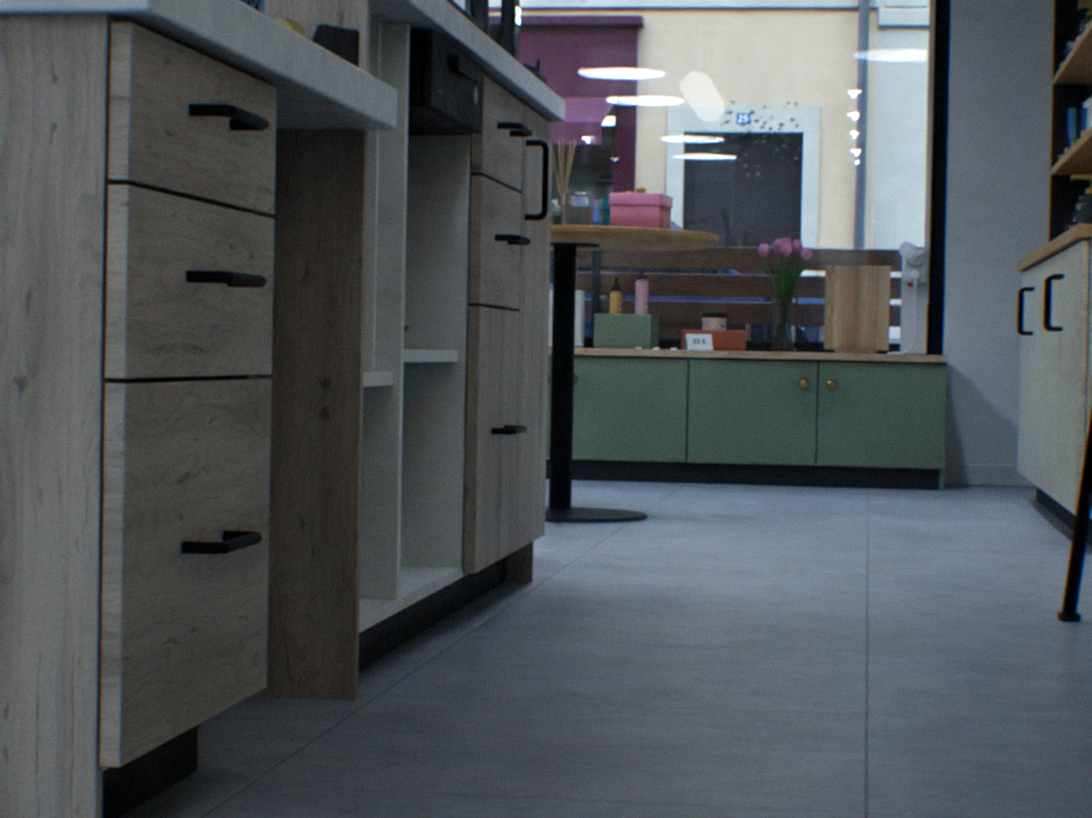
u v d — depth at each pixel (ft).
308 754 7.888
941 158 26.089
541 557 15.631
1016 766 7.914
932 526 19.237
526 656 10.543
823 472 24.812
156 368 6.269
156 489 6.294
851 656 10.762
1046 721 8.918
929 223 25.786
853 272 25.735
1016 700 9.458
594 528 18.302
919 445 24.496
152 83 6.172
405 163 9.874
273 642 9.173
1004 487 25.368
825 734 8.520
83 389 6.021
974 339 25.677
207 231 6.721
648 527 18.520
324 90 7.837
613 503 21.387
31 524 6.050
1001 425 25.655
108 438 6.021
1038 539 18.046
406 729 8.450
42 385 6.037
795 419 24.680
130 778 6.848
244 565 7.210
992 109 25.593
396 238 9.870
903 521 19.763
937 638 11.517
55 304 6.027
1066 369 17.717
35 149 6.026
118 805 6.741
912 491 24.263
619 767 7.761
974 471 25.670
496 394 12.036
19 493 6.053
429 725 8.551
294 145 9.116
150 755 7.037
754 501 22.087
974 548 17.069
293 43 7.402
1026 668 10.450
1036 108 25.523
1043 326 20.154
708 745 8.233
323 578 9.138
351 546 9.118
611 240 18.731
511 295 12.462
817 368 24.637
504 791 7.297
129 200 6.005
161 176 6.272
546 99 13.156
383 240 9.878
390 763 7.749
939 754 8.130
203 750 7.920
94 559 6.027
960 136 25.650
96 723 6.038
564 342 19.468
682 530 18.274
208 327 6.755
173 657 6.485
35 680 6.058
